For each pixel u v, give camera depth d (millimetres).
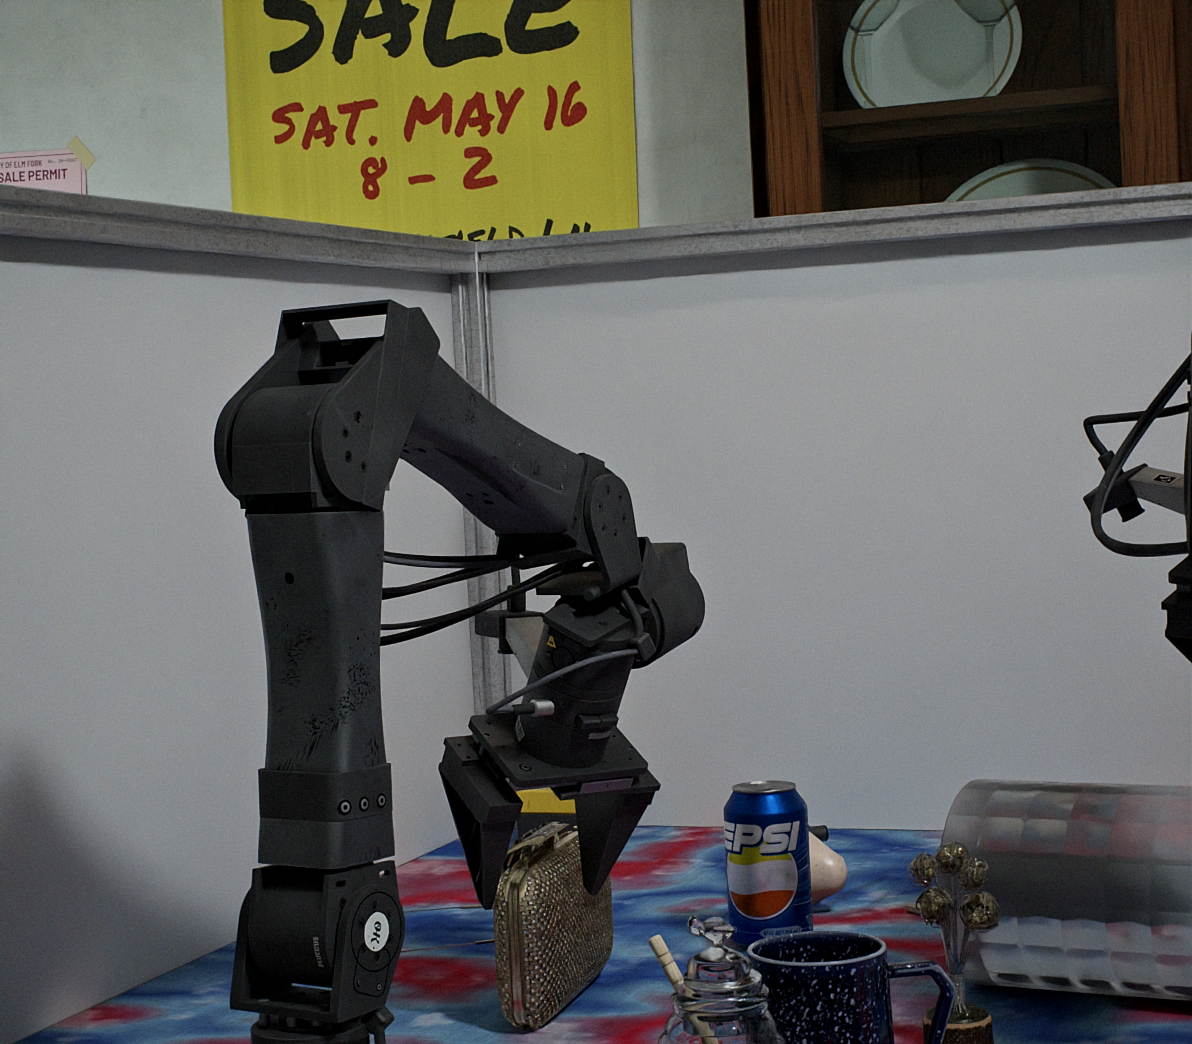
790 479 2193
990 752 2143
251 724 1888
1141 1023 1478
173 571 1784
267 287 1934
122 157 3069
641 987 1638
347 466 1238
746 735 2228
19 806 1590
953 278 2124
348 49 2936
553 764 1500
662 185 2799
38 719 1614
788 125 2388
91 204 1640
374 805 1261
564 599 1494
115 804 1700
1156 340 2062
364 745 1255
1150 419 1498
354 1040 1246
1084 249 2079
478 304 2264
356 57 2933
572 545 1450
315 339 1323
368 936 1247
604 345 2251
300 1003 1253
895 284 2144
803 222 2140
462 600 2279
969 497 2133
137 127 3057
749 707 2225
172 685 1778
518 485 1385
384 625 1447
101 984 1677
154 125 3048
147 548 1751
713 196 2777
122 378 1725
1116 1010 1511
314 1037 1233
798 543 2195
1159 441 2068
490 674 2288
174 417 1792
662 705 2257
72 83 3088
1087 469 2092
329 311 1305
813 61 2375
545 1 2835
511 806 1489
